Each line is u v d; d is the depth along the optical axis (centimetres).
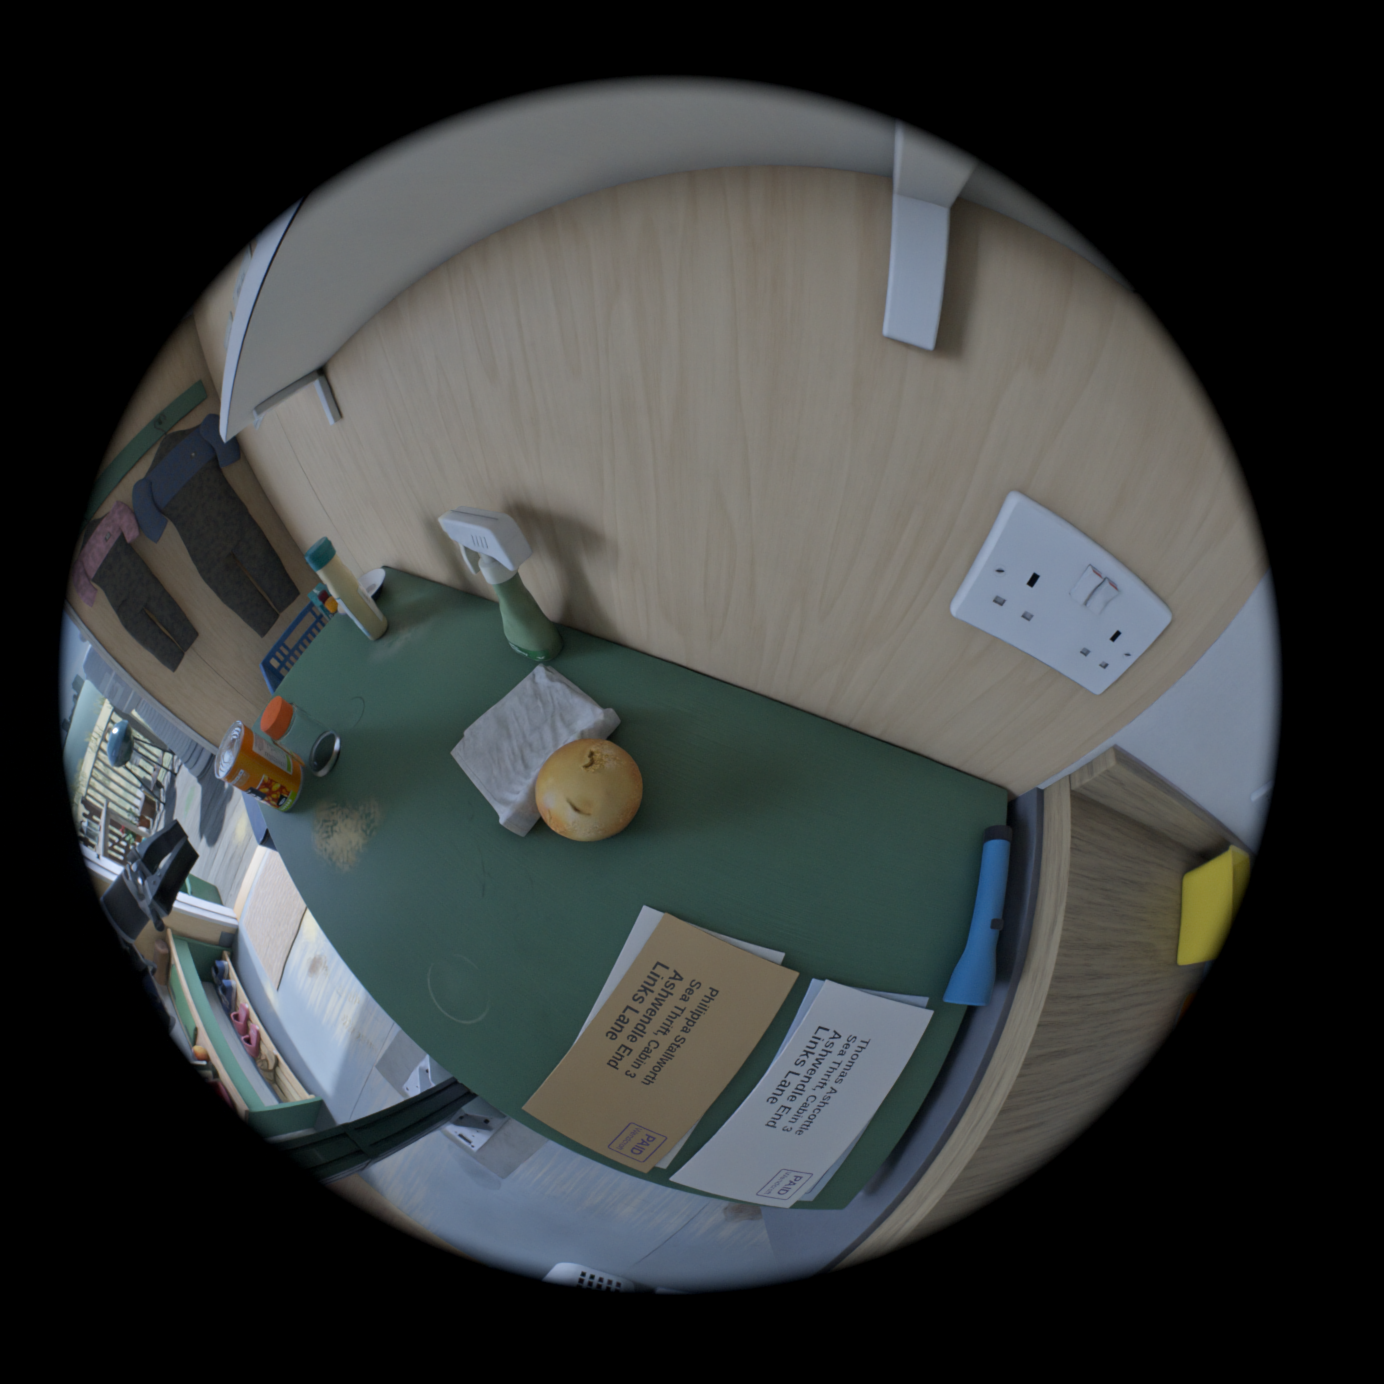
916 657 21.5
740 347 12.0
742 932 22.0
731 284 9.3
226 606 64.5
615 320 12.4
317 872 22.9
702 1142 11.5
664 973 20.2
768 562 22.0
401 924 21.5
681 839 26.4
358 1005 63.1
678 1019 18.1
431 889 23.7
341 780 29.2
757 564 22.5
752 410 14.6
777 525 19.6
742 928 22.2
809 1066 14.7
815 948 20.7
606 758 24.4
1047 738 18.8
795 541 19.9
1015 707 19.1
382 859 24.7
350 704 35.0
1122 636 9.5
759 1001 18.5
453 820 27.3
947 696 22.4
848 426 13.0
